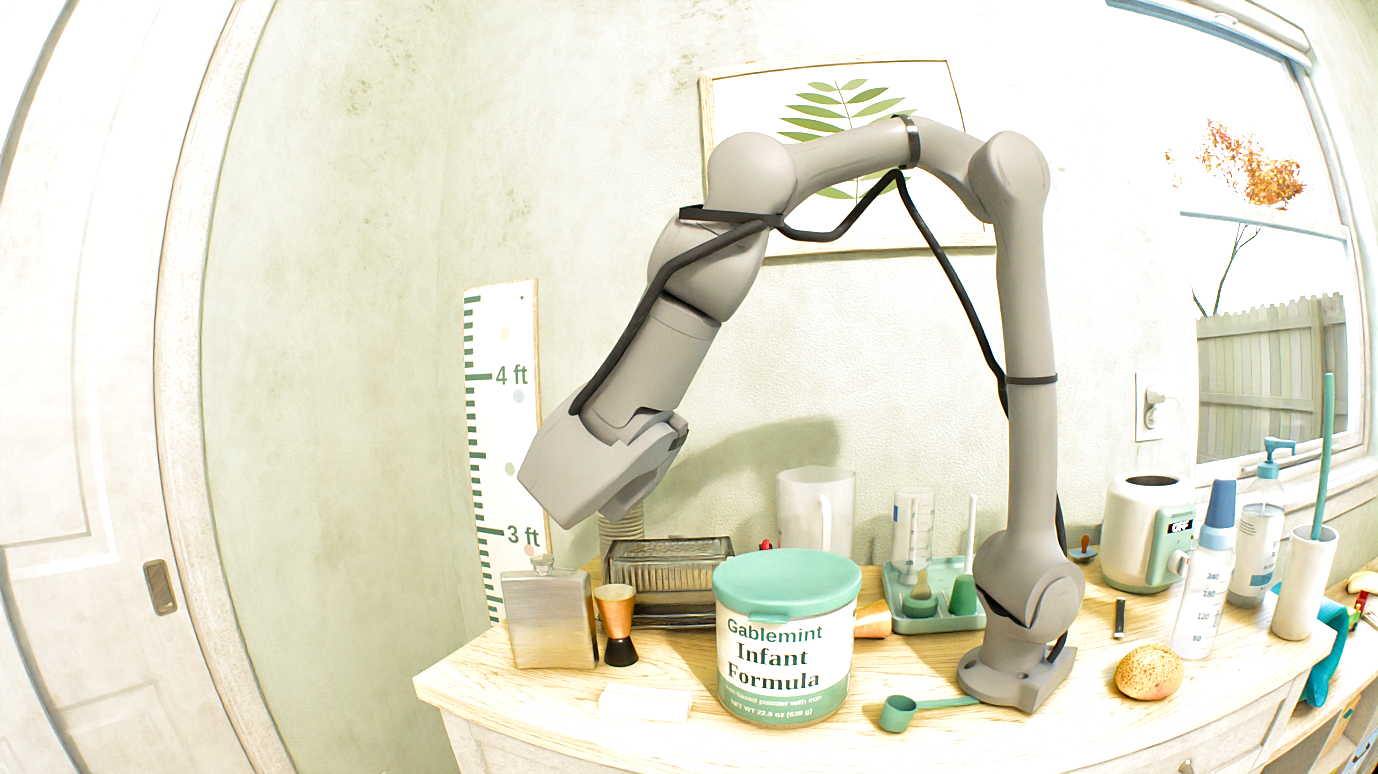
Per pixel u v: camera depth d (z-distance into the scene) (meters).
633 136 0.837
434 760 0.763
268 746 0.416
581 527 0.867
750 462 0.778
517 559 0.897
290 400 0.622
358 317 0.769
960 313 0.680
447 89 0.953
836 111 0.719
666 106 0.819
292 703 0.503
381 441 0.812
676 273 0.348
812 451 0.749
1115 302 0.593
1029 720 0.275
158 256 0.408
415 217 0.902
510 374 0.896
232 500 0.497
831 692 0.350
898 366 0.710
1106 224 0.593
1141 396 0.573
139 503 0.365
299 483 0.625
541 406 0.889
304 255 0.646
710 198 0.340
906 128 0.339
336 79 0.651
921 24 0.677
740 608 0.358
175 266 0.408
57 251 0.232
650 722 0.366
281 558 0.566
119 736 0.194
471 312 0.925
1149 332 0.571
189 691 0.355
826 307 0.743
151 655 0.314
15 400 0.172
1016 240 0.327
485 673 0.431
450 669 0.429
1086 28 0.568
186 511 0.410
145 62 0.300
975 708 0.316
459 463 0.952
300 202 0.626
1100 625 0.372
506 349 0.899
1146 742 0.194
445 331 0.962
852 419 0.731
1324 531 0.163
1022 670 0.314
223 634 0.418
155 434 0.408
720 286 0.342
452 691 0.388
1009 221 0.327
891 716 0.313
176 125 0.393
